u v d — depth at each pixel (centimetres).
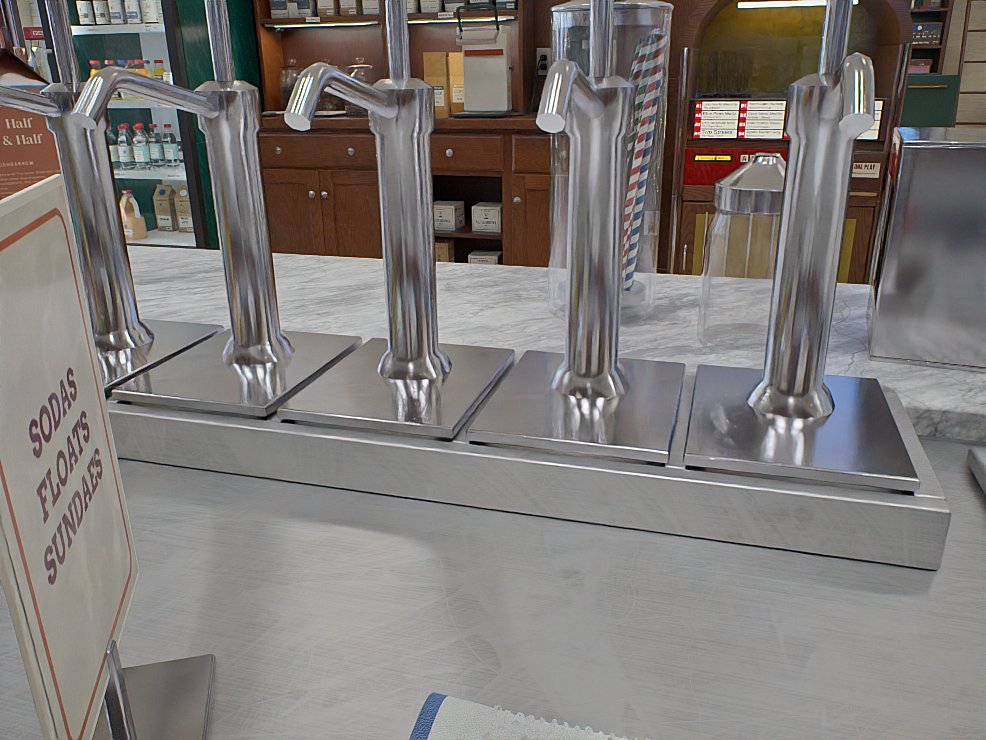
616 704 29.8
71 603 22.7
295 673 31.6
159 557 39.2
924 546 36.8
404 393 47.6
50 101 49.6
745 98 301.8
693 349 60.1
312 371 51.3
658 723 28.9
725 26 341.7
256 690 30.8
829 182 39.7
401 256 47.6
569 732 25.2
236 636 33.7
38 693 19.8
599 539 40.1
